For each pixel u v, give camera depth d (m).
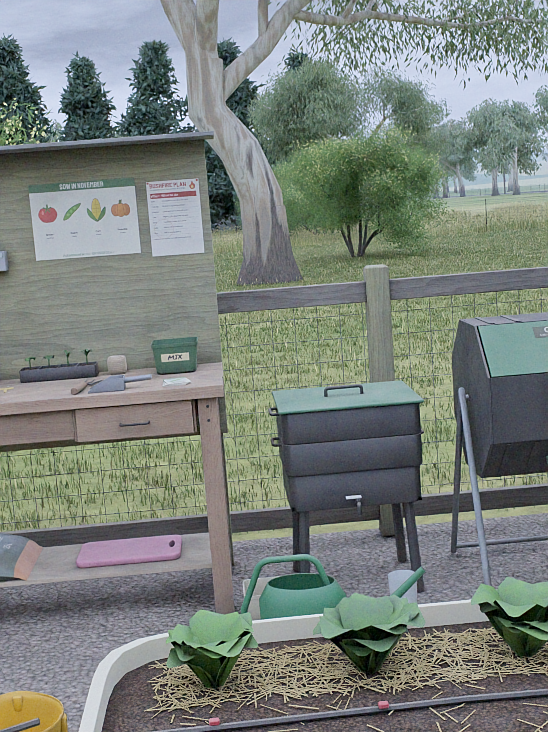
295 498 3.966
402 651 2.345
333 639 2.229
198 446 6.865
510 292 15.306
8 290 4.283
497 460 3.891
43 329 4.314
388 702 2.119
